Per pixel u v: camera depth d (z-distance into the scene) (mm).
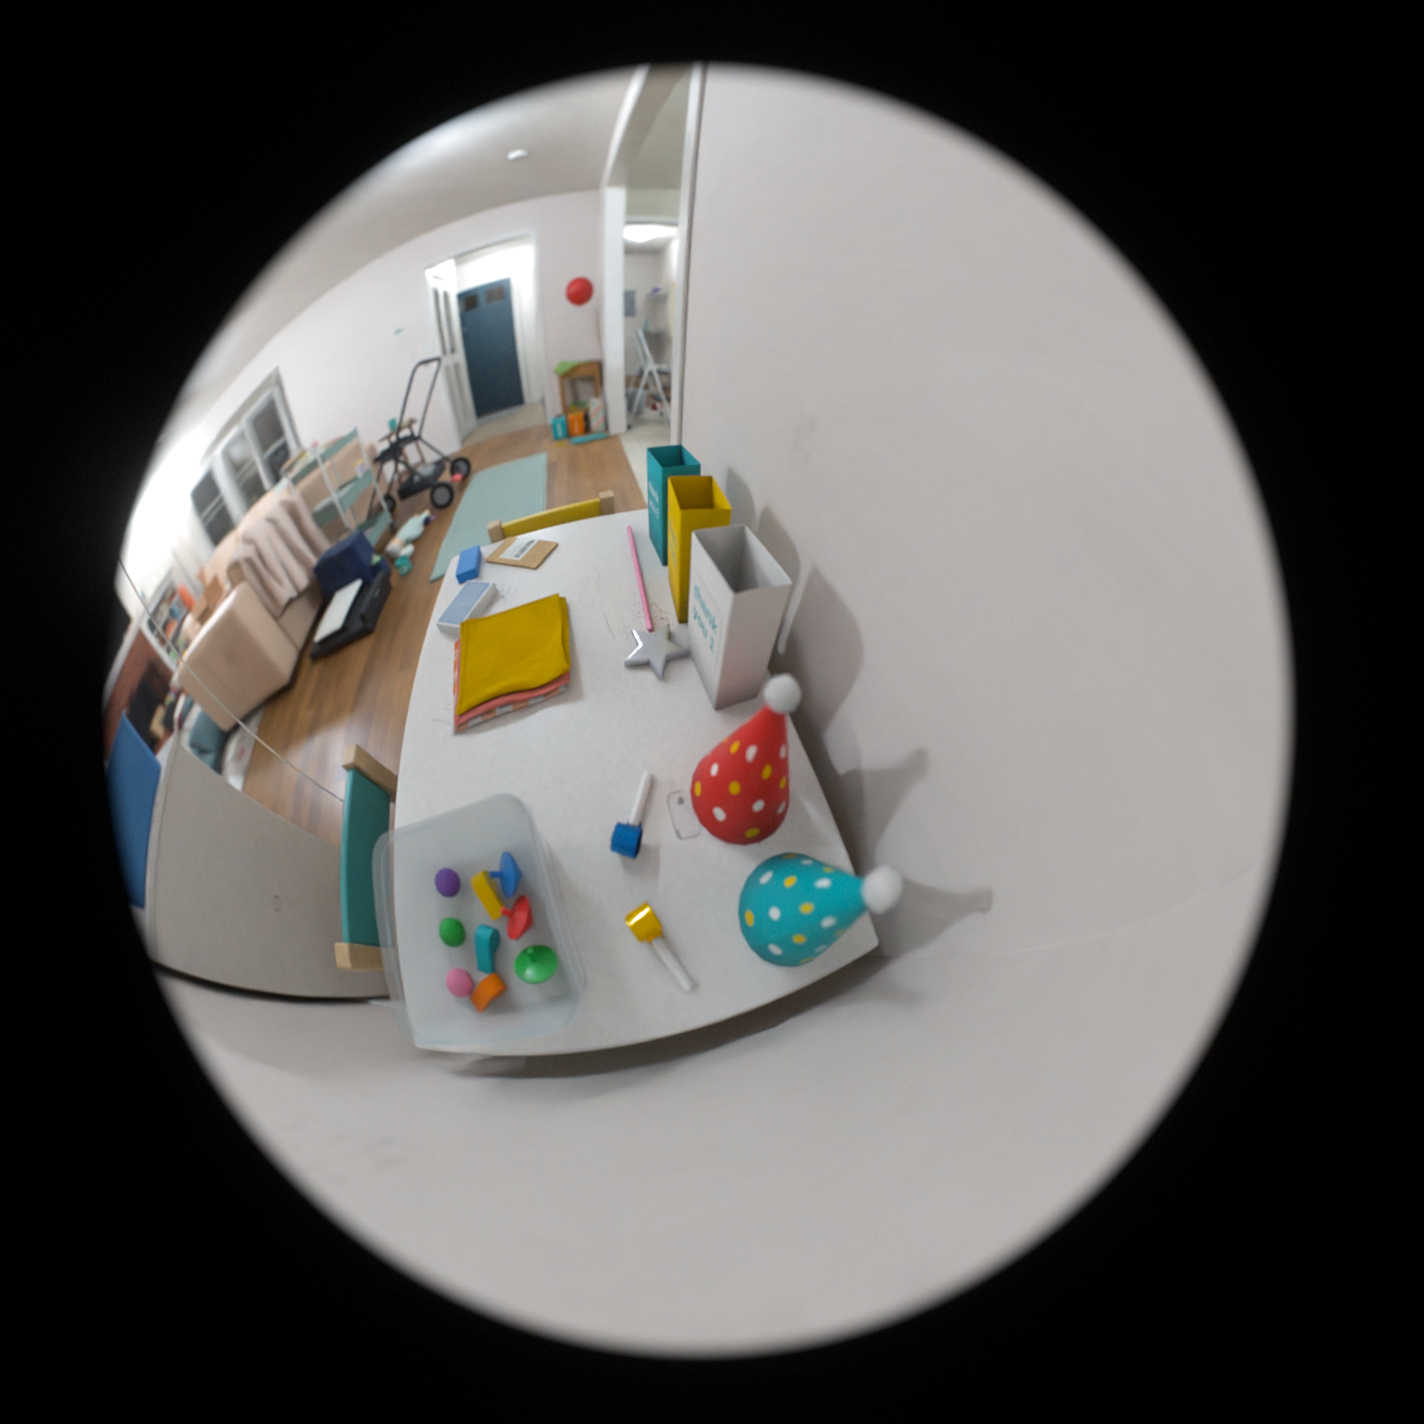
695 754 343
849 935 257
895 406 157
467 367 2632
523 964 212
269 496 956
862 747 304
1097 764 89
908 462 169
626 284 3170
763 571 294
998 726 155
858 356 162
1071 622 96
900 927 266
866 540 237
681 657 406
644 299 3507
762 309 228
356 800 274
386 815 330
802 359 218
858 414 192
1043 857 122
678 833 302
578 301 1449
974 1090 55
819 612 330
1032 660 125
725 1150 85
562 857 281
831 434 230
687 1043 253
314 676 930
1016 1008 84
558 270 1351
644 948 248
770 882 243
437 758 316
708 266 266
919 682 219
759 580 306
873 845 305
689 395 508
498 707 344
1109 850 77
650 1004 223
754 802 258
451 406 2065
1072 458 65
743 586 341
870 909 318
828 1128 81
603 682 381
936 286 73
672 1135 104
